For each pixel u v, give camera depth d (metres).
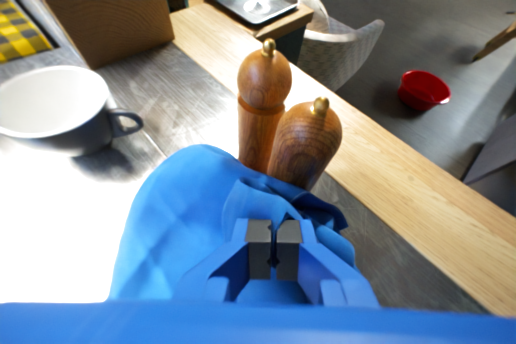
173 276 0.208
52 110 0.262
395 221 0.260
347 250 0.138
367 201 0.270
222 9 0.700
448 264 0.240
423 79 1.966
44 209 0.232
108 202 0.241
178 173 0.199
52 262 0.209
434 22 2.698
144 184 0.218
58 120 0.267
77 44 0.308
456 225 0.264
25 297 0.195
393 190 0.281
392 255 0.239
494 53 2.438
